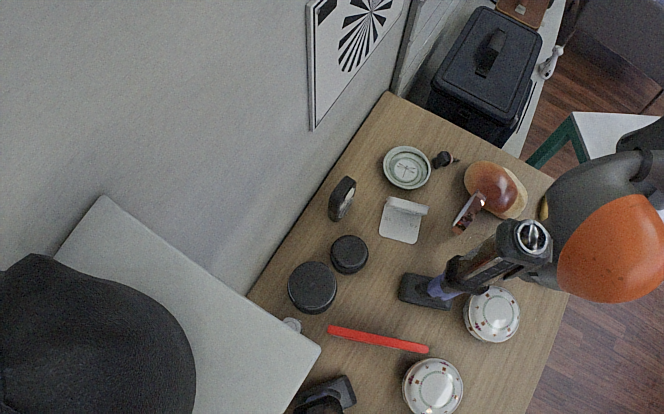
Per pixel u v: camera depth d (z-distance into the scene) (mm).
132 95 200
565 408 1214
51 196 178
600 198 332
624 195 323
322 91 462
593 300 339
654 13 1280
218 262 454
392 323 622
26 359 77
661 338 1293
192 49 226
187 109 254
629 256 290
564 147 1708
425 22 743
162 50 203
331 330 572
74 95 163
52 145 165
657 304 1364
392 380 583
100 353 90
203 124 281
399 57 778
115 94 188
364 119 805
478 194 626
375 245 679
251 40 279
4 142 137
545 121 1771
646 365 1249
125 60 182
